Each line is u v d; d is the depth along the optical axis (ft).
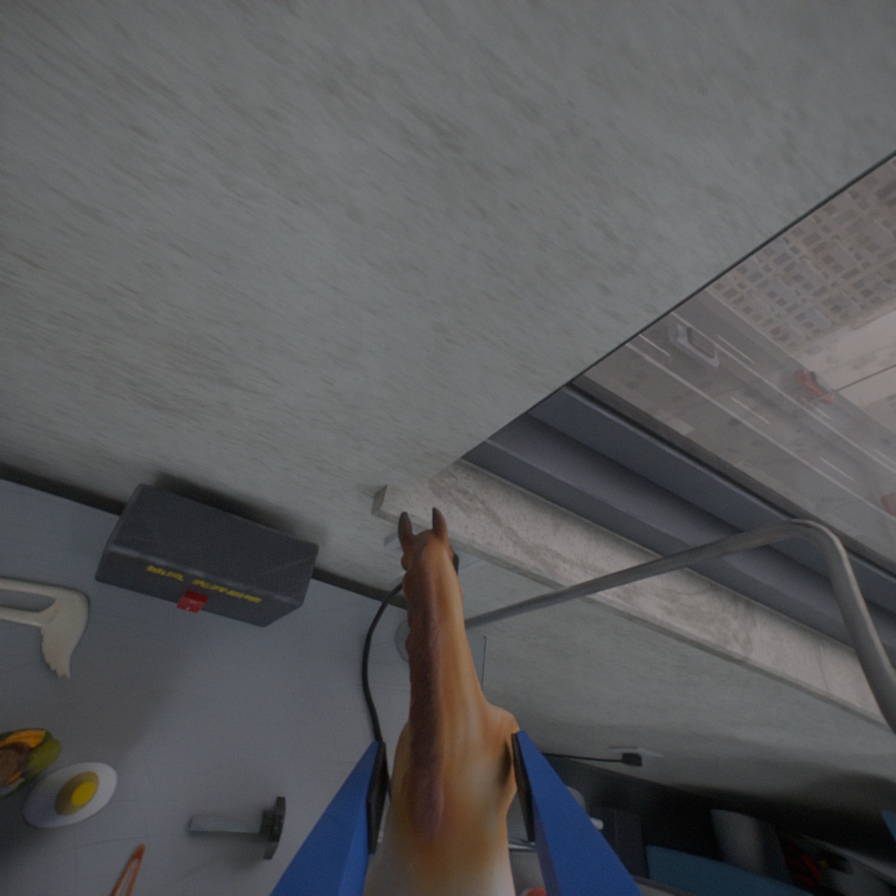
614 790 5.531
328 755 1.624
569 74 0.595
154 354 1.082
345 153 0.699
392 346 0.969
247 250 0.844
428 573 0.586
